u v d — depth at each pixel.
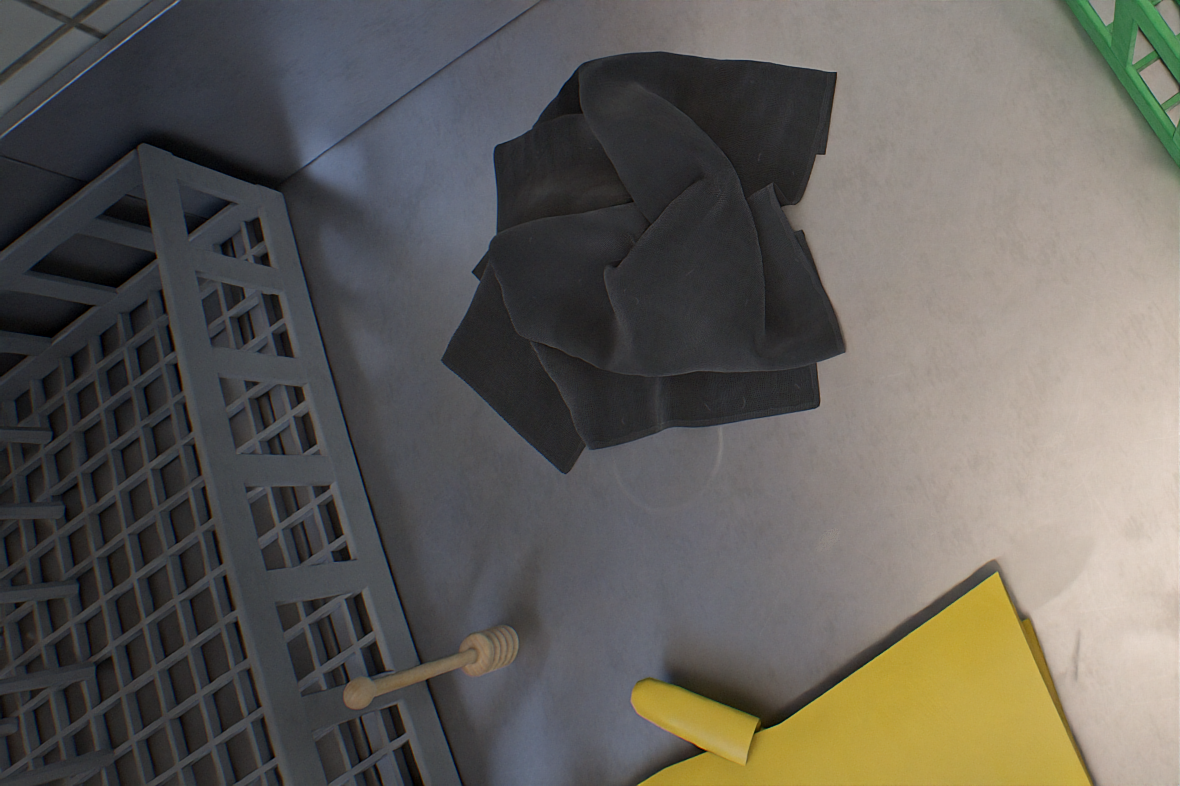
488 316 0.477
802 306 0.466
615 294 0.450
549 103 0.507
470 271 0.496
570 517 0.449
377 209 0.514
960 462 0.439
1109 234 0.464
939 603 0.420
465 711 0.426
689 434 0.456
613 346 0.463
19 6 0.356
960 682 0.385
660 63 0.503
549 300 0.467
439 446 0.468
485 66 0.534
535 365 0.471
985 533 0.428
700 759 0.394
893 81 0.502
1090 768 0.392
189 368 0.391
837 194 0.486
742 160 0.495
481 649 0.409
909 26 0.511
